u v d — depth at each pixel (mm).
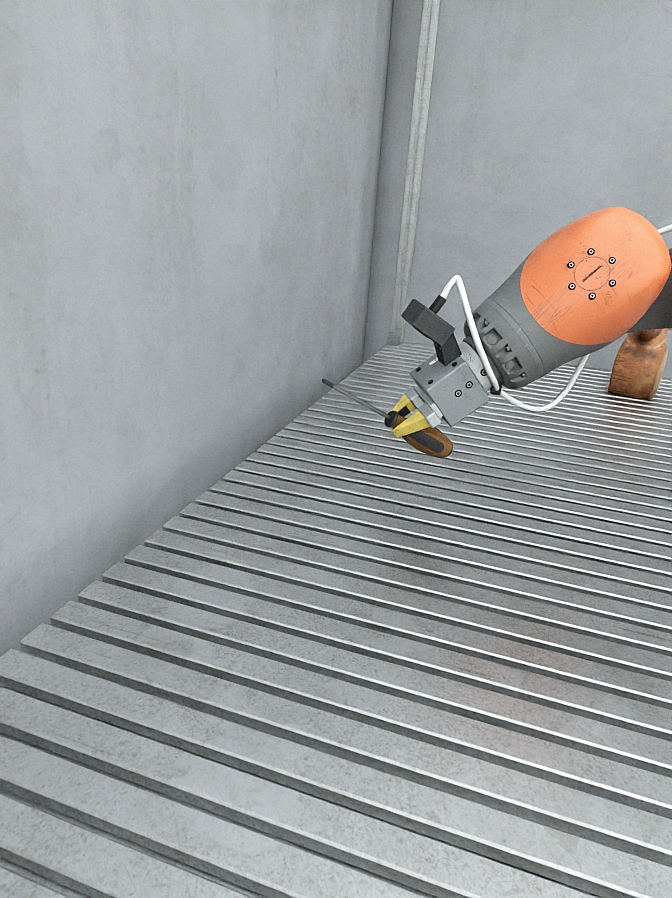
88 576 732
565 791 400
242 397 1040
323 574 606
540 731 447
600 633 552
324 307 1348
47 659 491
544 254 636
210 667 484
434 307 649
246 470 816
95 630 513
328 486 786
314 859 349
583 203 1429
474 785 400
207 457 961
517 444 964
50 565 666
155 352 779
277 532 674
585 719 457
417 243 1577
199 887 331
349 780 397
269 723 437
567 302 615
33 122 542
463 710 462
